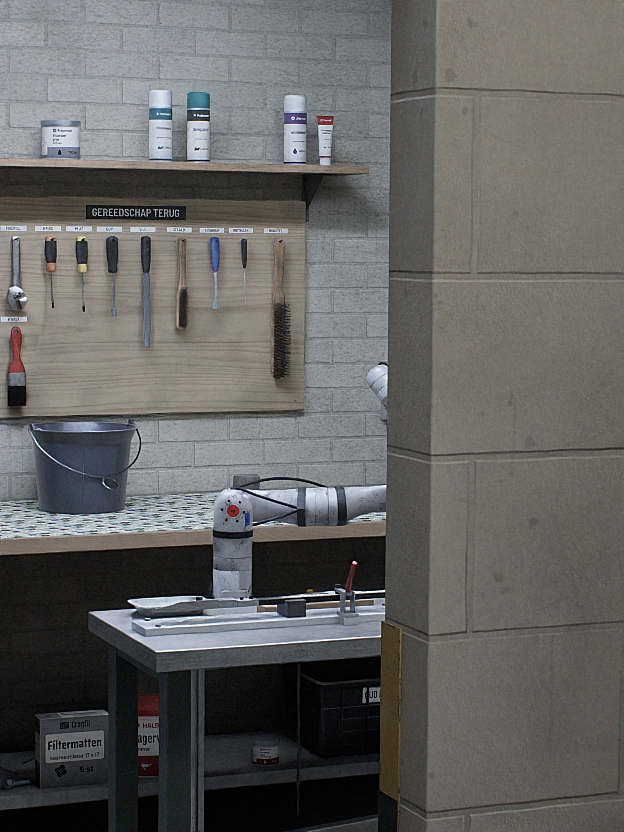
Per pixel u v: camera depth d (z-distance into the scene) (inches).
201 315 239.96
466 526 91.32
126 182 236.16
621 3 92.25
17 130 230.95
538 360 92.05
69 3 232.07
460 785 92.20
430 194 89.83
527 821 93.64
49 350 233.45
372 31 246.17
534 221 91.44
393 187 93.34
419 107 90.64
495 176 90.54
